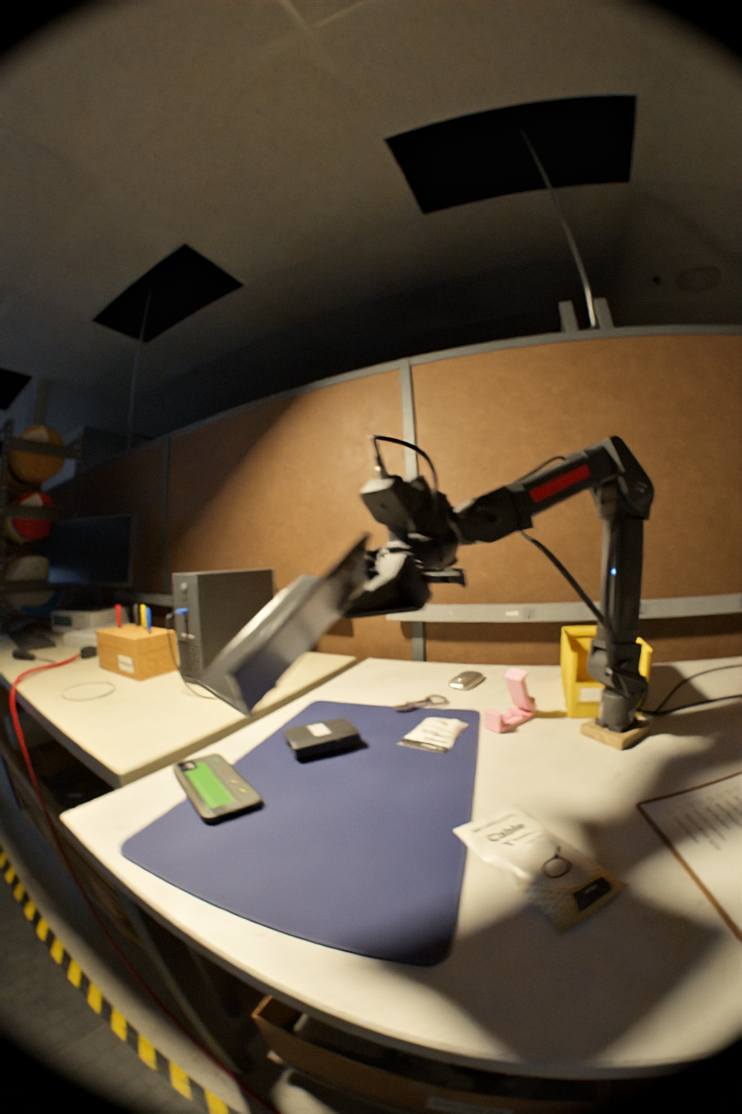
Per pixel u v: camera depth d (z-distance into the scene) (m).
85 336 2.316
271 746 0.552
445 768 0.472
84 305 1.953
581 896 0.200
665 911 0.162
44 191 0.951
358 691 0.825
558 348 0.944
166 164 1.083
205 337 2.738
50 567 1.437
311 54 0.664
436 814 0.369
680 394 0.796
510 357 1.006
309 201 1.502
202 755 0.510
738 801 0.244
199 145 1.027
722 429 0.745
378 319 2.724
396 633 1.153
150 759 0.479
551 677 0.807
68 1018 0.276
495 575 1.030
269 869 0.280
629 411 0.865
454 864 0.283
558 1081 0.174
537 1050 0.084
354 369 3.586
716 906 0.139
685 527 0.804
